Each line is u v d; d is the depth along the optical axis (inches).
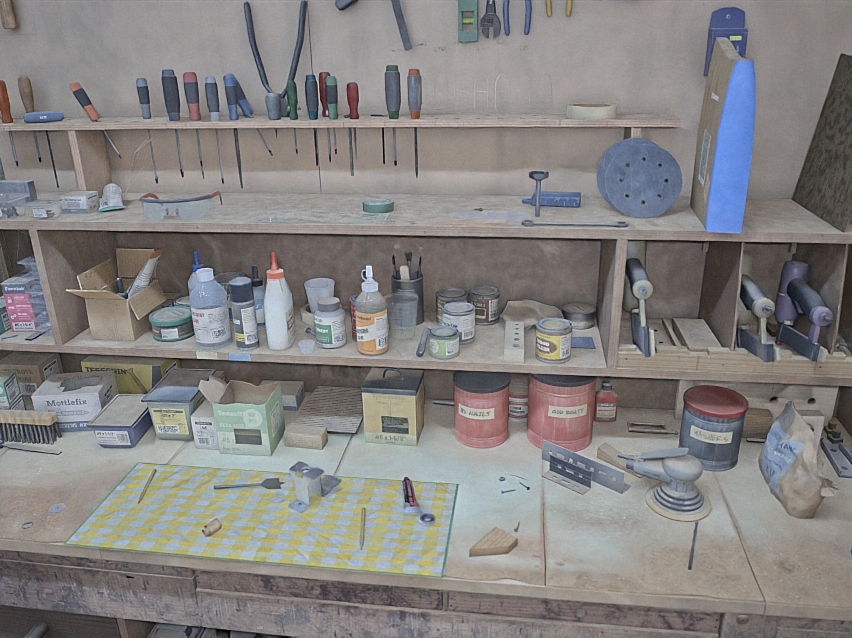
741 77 46.45
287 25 60.60
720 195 49.44
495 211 57.61
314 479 56.29
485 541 50.05
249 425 61.24
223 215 58.26
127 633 58.39
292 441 63.32
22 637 60.47
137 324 63.05
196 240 68.74
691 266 63.06
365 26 59.77
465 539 51.45
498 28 57.93
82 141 62.80
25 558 54.59
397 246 66.16
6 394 66.71
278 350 60.30
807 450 52.20
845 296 58.82
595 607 48.99
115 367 70.62
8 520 54.33
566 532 51.95
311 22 60.24
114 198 61.16
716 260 58.88
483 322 64.43
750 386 64.40
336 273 68.00
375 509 54.86
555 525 52.72
